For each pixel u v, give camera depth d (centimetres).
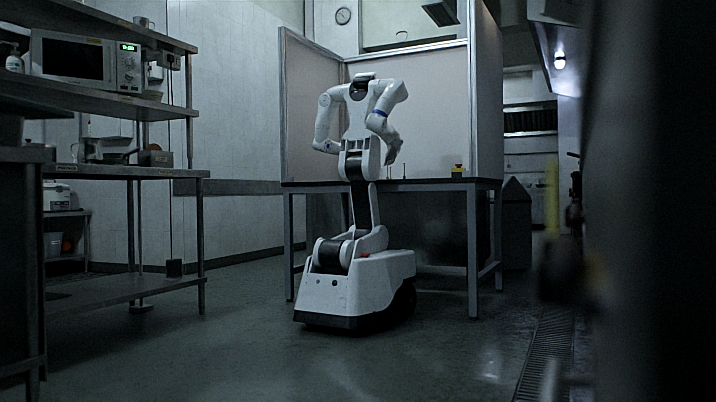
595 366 29.7
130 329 258.1
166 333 249.5
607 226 24.8
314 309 242.1
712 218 11.3
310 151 351.3
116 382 184.5
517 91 930.1
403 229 387.3
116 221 445.8
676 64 11.5
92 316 287.7
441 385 176.8
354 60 385.6
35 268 149.3
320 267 252.4
